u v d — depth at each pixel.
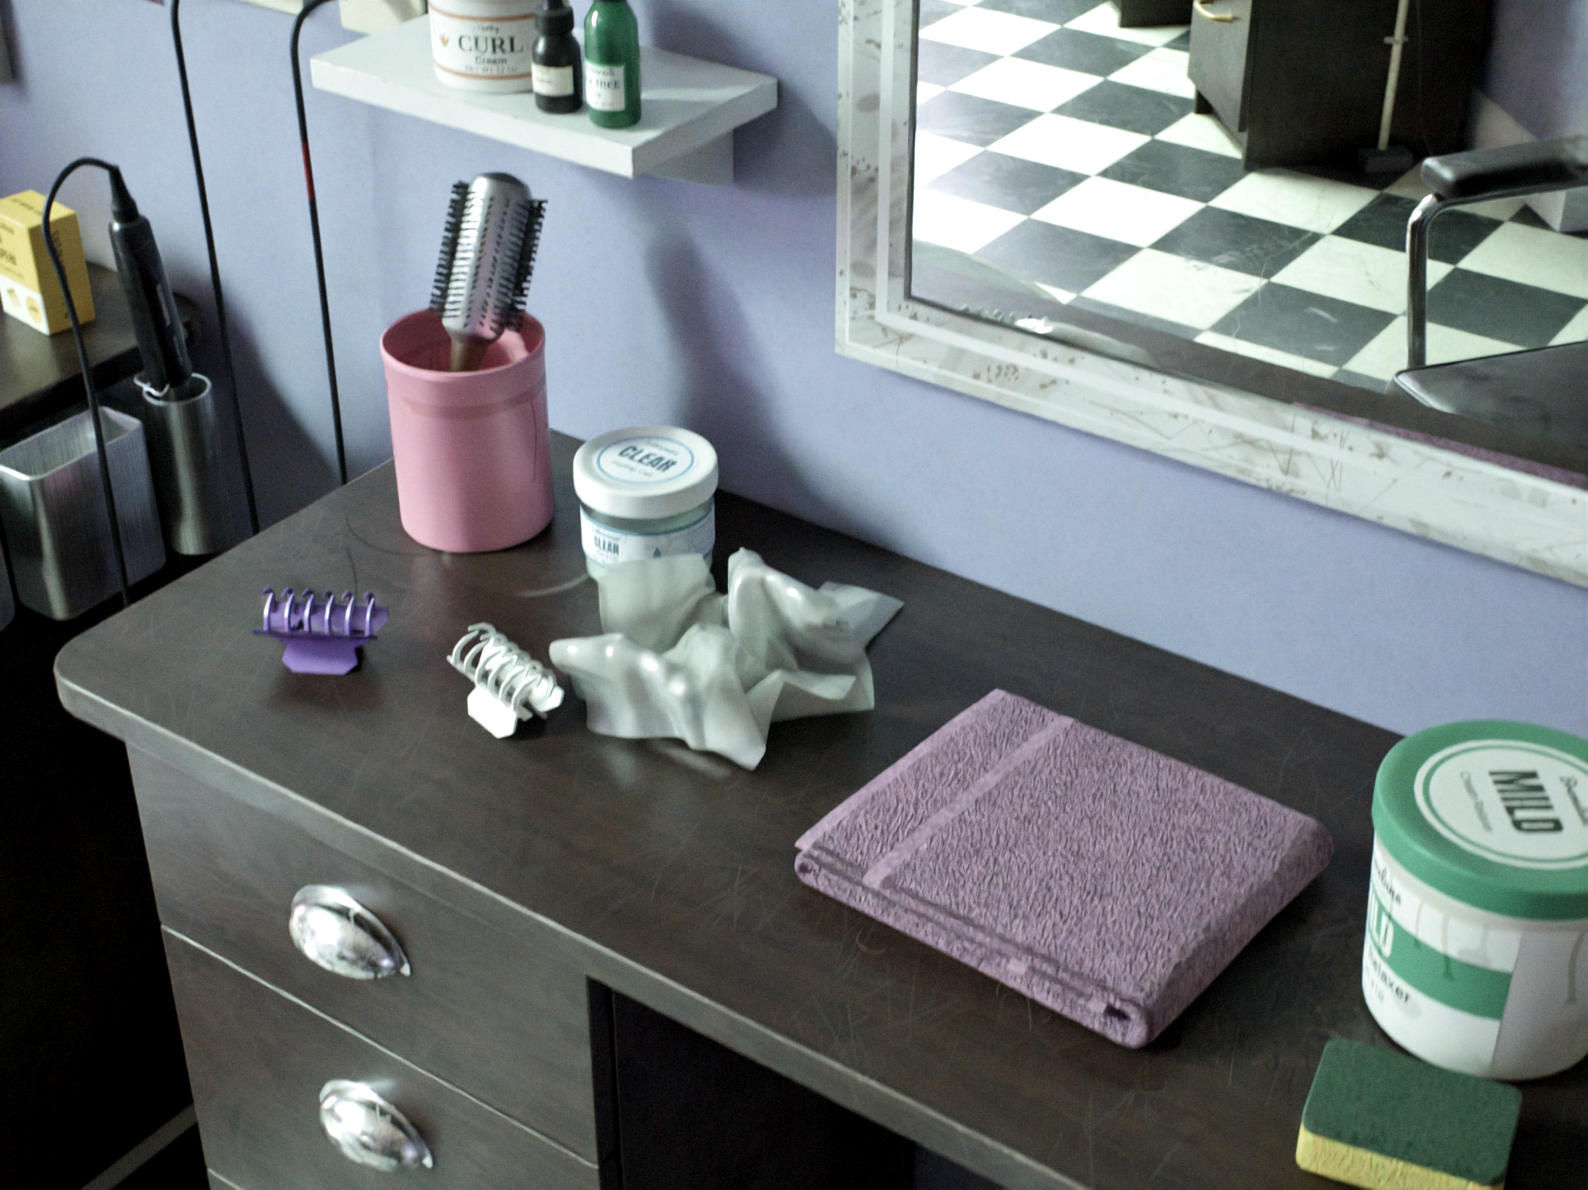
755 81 1.472
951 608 1.540
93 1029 2.141
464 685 1.464
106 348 1.869
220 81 1.807
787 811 1.354
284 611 1.491
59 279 1.665
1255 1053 1.184
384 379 1.851
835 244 1.515
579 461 1.541
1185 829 1.284
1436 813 1.137
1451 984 1.139
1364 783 1.377
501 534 1.595
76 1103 2.154
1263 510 1.410
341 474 1.778
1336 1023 1.201
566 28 1.397
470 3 1.421
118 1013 2.162
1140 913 1.223
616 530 1.526
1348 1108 1.107
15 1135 2.101
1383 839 1.142
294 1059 1.585
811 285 1.543
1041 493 1.506
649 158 1.394
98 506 1.786
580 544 1.610
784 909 1.280
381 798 1.365
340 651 1.477
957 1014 1.208
